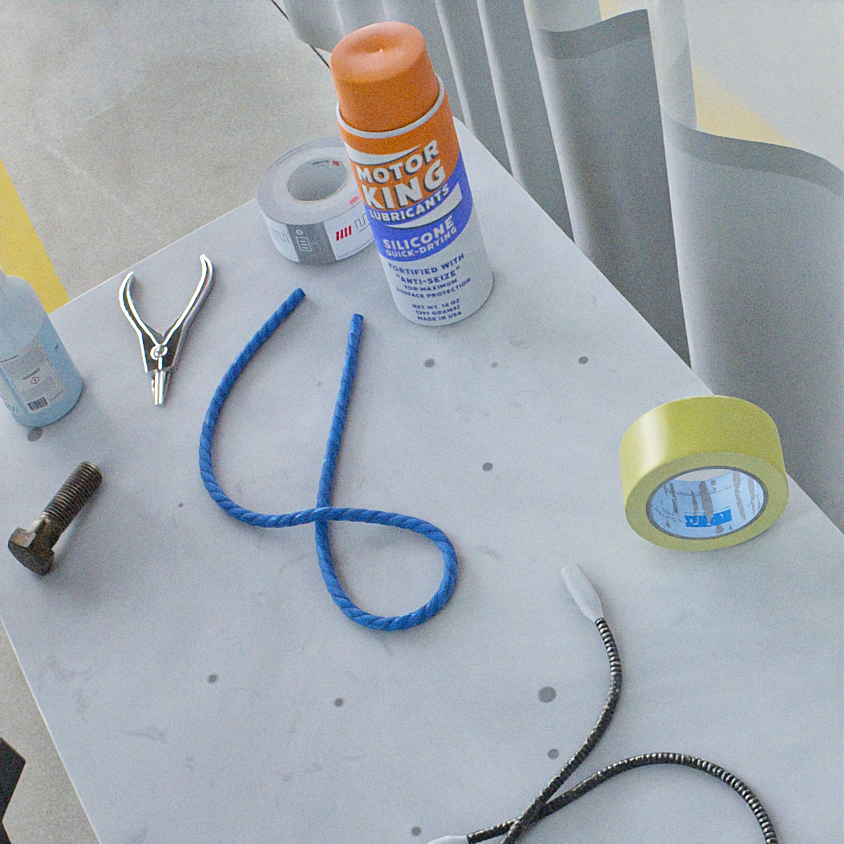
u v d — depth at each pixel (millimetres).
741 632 1053
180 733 1027
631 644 1052
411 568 1098
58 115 2609
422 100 1069
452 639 1062
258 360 1223
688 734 1011
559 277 1255
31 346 1136
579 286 1248
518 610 1073
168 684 1051
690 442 1009
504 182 1326
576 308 1234
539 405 1178
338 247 1270
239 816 989
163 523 1133
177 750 1019
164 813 992
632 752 1005
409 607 1079
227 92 2600
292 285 1270
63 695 1048
